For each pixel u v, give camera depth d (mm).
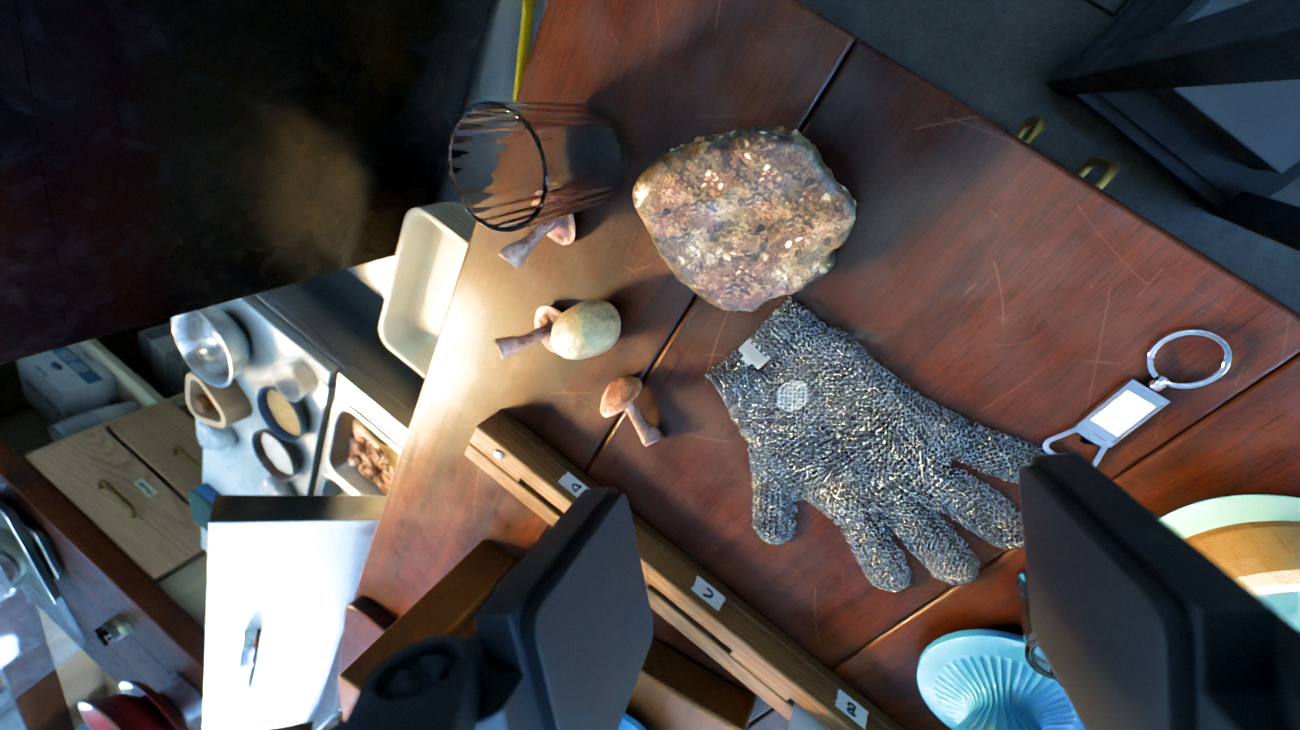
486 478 562
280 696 1025
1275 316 269
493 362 497
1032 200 291
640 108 358
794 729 438
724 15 318
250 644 832
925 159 304
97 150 416
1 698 4186
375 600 758
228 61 452
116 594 1256
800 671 453
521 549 582
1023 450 338
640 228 389
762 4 308
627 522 102
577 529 87
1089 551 65
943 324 332
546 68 374
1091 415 313
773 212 307
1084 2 1025
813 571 439
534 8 621
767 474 410
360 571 821
